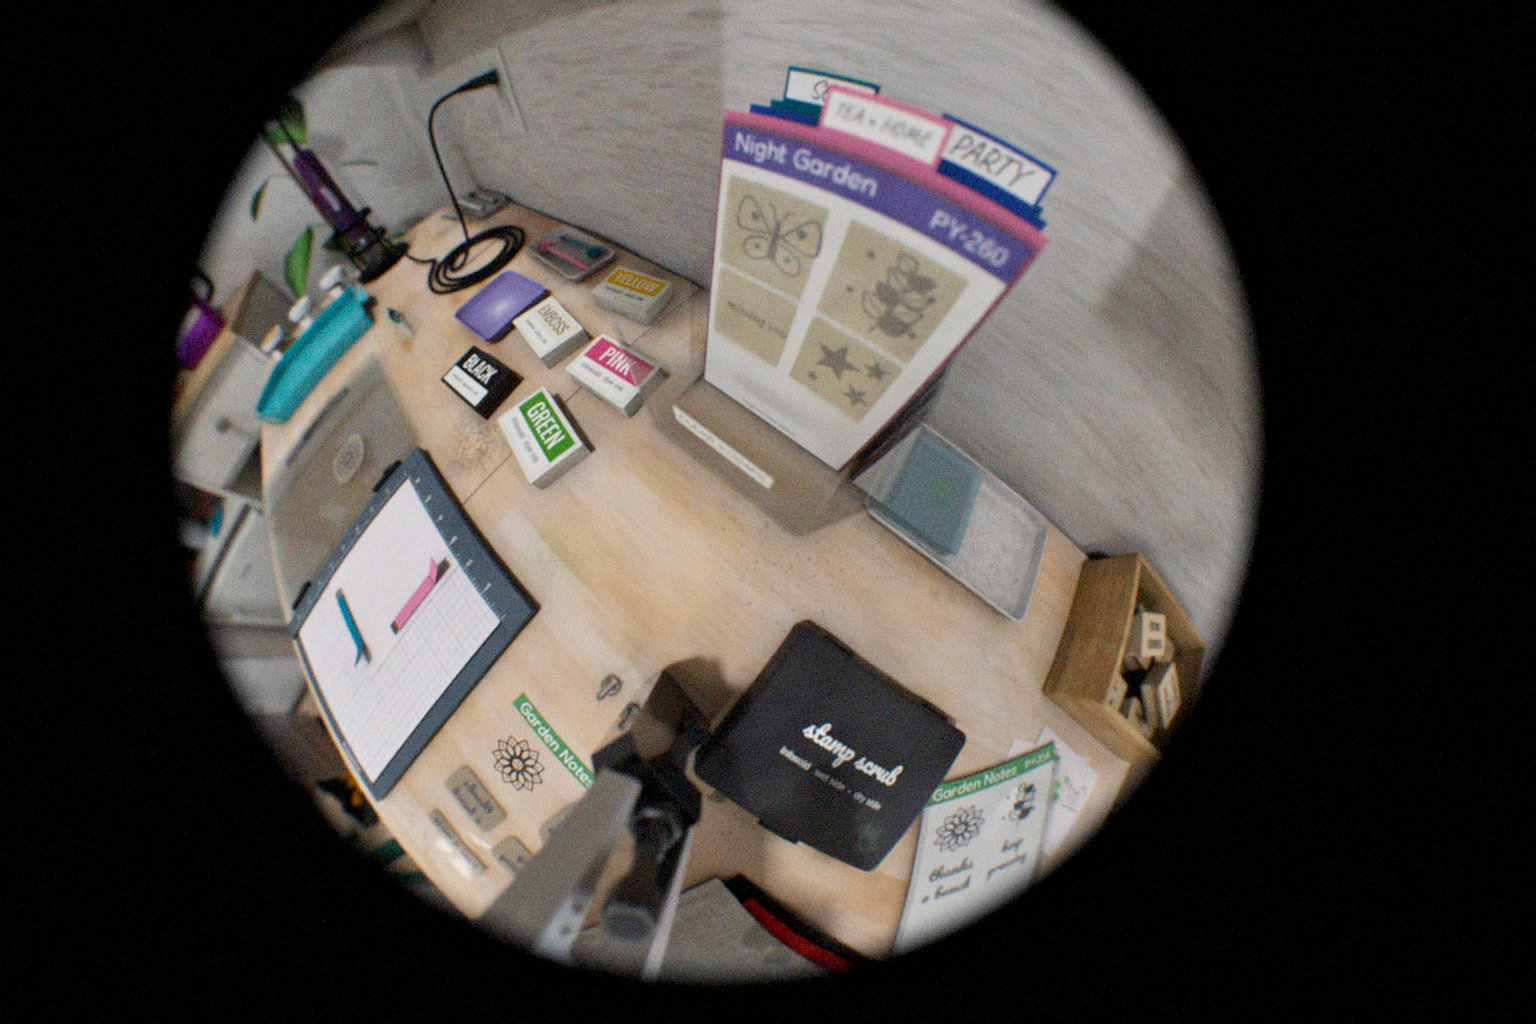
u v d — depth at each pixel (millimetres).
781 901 97
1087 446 155
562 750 147
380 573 179
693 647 181
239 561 344
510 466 234
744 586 199
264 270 385
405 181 616
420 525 199
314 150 339
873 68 100
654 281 301
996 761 131
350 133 393
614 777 70
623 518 218
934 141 71
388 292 354
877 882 98
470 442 243
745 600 195
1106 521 169
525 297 321
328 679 132
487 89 252
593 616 188
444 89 288
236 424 302
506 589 183
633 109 199
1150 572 130
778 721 144
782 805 121
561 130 260
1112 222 76
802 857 115
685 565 204
